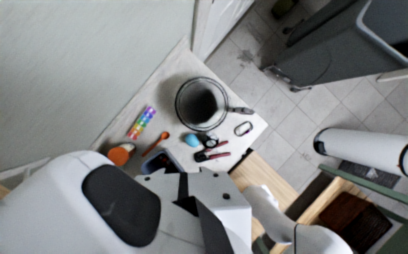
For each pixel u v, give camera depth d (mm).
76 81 283
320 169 1799
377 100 1766
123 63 365
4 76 186
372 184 1317
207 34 859
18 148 288
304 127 1722
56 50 213
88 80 307
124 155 565
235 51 1555
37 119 274
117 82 405
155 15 339
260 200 664
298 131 1721
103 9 227
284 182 780
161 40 444
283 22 1571
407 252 991
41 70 216
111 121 574
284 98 1662
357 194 1627
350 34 810
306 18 1588
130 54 363
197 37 667
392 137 1214
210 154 715
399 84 1769
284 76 1469
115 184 51
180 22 466
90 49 257
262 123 723
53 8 177
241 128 716
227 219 99
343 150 1477
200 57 1199
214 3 602
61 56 225
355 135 1426
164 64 565
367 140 1319
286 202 794
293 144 1733
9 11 152
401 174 1154
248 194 730
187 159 707
